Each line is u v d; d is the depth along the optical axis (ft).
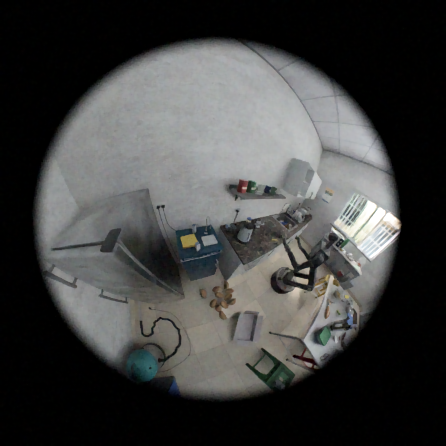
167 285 1.888
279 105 1.292
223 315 2.726
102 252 0.465
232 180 2.895
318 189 5.133
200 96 0.948
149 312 2.285
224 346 1.584
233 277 4.232
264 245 3.298
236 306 3.273
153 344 1.059
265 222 4.604
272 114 1.559
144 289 1.217
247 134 1.980
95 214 0.826
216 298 3.606
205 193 2.837
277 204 4.973
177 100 0.880
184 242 2.783
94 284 0.563
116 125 0.648
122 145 1.020
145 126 1.027
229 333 2.115
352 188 2.215
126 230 0.843
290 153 2.889
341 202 3.349
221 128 1.701
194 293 3.694
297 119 1.698
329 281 1.855
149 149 1.429
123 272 0.702
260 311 2.941
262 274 4.810
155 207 2.389
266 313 2.797
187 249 2.634
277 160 2.946
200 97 0.968
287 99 1.070
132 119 0.765
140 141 1.200
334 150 2.472
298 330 1.521
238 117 1.555
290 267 5.072
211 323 2.511
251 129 1.884
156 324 1.932
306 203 6.839
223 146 2.073
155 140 1.358
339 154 2.346
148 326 1.716
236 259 3.059
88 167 0.734
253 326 2.271
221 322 2.576
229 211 3.727
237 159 2.465
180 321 2.374
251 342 1.534
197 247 2.496
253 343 1.594
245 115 1.535
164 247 2.828
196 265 3.037
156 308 2.572
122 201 1.274
